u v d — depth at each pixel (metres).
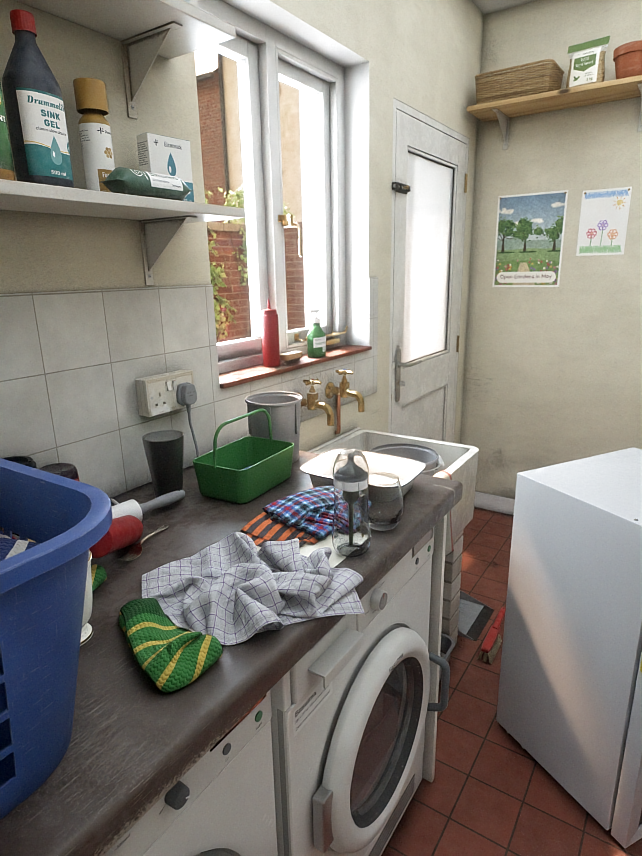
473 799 1.507
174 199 1.090
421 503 1.189
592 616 1.350
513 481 3.185
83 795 0.537
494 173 2.848
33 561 0.446
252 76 1.632
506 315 2.984
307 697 0.926
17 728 0.500
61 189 0.863
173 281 1.323
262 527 1.062
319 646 0.930
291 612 0.807
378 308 2.208
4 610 0.454
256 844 0.884
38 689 0.508
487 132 2.819
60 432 1.126
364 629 1.082
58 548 0.463
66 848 0.491
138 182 1.003
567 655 1.440
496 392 3.116
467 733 1.721
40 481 0.619
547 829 1.423
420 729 1.320
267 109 1.667
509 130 2.761
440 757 1.638
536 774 1.577
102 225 1.147
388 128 2.079
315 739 0.972
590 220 2.660
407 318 2.494
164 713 0.635
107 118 1.124
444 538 1.355
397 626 1.249
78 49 1.055
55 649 0.514
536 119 2.685
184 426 1.410
